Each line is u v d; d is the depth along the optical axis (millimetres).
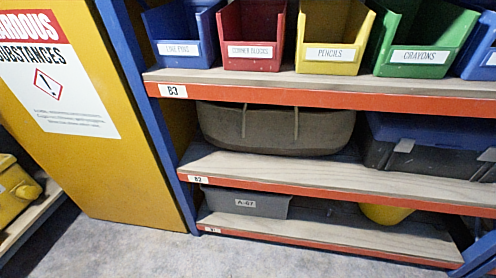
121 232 1088
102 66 539
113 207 1013
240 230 958
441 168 670
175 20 631
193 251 1008
